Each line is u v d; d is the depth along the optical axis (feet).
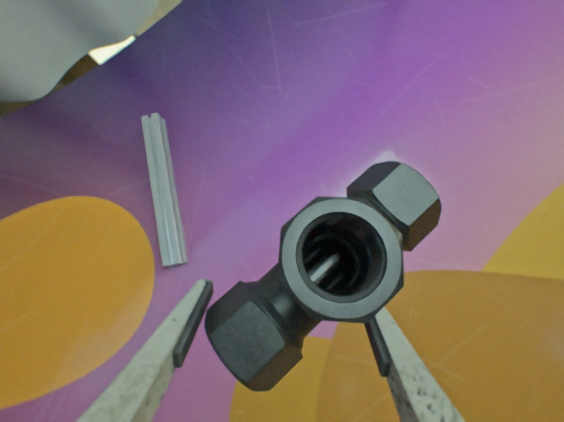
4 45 1.431
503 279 1.249
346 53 1.537
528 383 1.173
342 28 1.572
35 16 1.456
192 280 1.322
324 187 1.383
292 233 0.228
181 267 1.338
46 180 1.470
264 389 0.281
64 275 1.360
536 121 1.394
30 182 1.470
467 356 1.193
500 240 1.285
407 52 1.518
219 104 1.512
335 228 0.271
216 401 1.208
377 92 1.477
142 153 1.476
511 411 1.158
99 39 1.585
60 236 1.403
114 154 1.483
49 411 1.248
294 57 1.549
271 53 1.563
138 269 1.347
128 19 1.584
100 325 1.302
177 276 1.330
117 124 1.520
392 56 1.518
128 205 1.418
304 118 1.468
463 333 1.211
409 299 1.252
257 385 0.268
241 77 1.541
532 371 1.180
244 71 1.548
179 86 1.550
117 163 1.471
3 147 1.514
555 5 1.504
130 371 0.214
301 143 1.439
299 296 0.216
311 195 1.378
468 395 1.167
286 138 1.450
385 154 1.402
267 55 1.561
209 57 1.579
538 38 1.480
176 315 0.273
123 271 1.349
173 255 1.267
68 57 1.580
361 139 1.426
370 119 1.446
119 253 1.369
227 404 1.203
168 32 1.628
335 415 1.172
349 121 1.450
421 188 0.298
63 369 1.274
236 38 1.596
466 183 1.349
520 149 1.370
